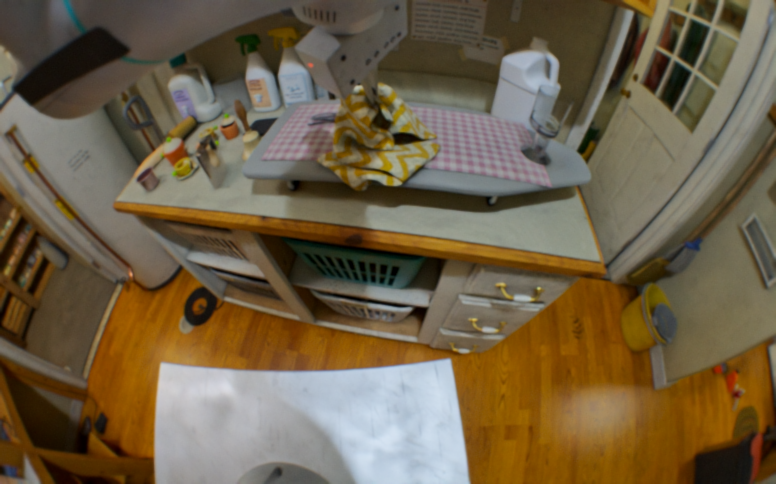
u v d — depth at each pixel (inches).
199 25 2.45
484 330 28.49
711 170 22.05
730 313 20.38
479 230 18.53
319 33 7.76
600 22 15.58
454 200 20.18
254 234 24.17
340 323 45.69
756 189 14.60
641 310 40.43
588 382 40.81
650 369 39.34
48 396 21.91
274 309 47.00
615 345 44.35
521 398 41.01
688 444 24.76
